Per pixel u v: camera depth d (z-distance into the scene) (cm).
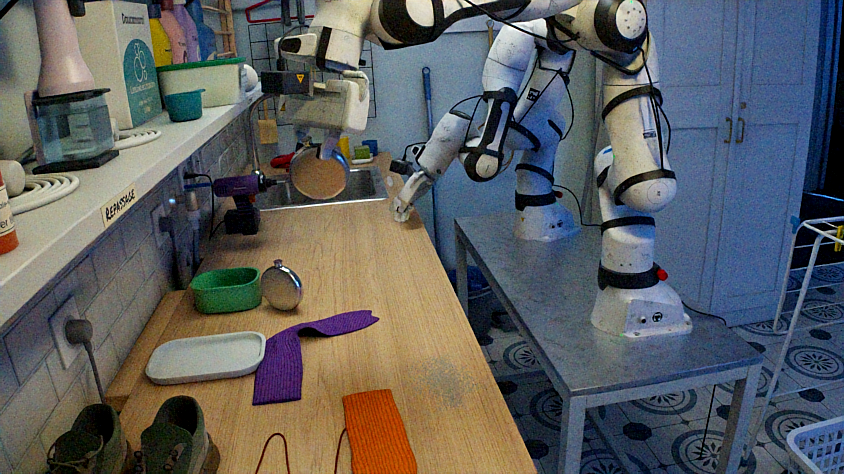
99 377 91.7
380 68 260.3
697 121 233.3
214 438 81.4
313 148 89.9
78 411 82.9
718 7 219.0
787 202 252.3
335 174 92.0
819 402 209.0
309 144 89.7
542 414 222.6
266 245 158.1
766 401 170.0
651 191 105.4
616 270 120.2
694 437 200.6
